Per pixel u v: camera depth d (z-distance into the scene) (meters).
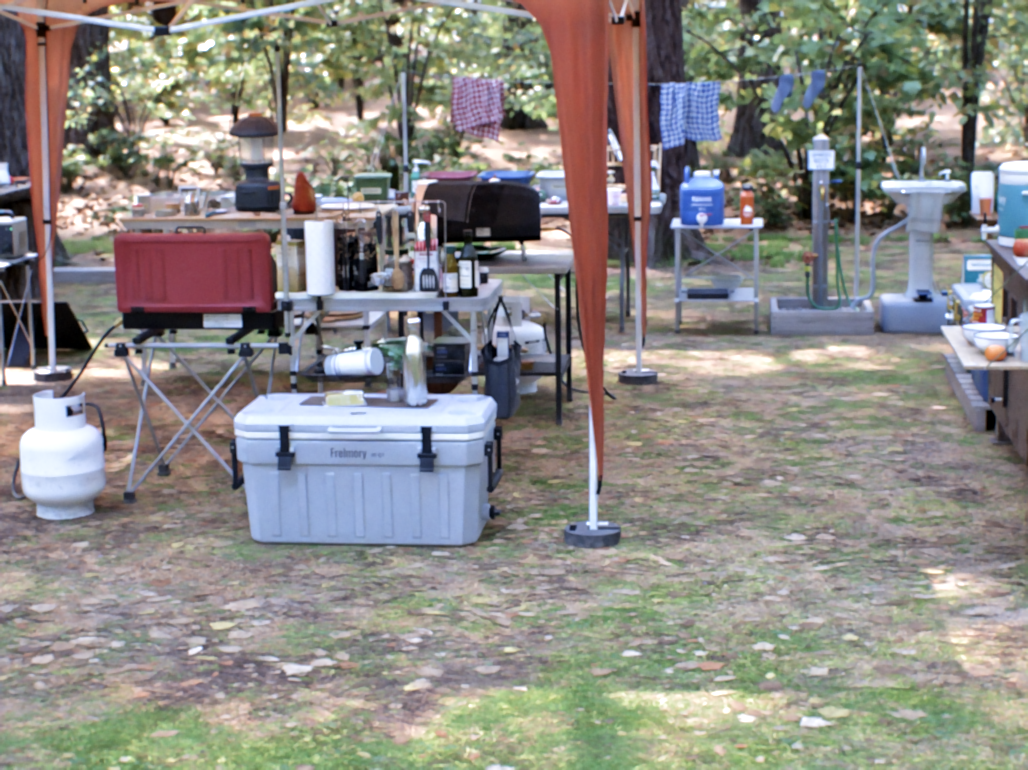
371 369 7.451
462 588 6.457
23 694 5.499
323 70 27.754
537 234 8.964
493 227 8.911
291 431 6.908
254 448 6.940
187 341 11.425
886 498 7.529
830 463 8.121
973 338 6.648
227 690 5.511
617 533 6.950
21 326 10.889
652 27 14.279
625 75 9.730
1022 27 16.286
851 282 13.407
